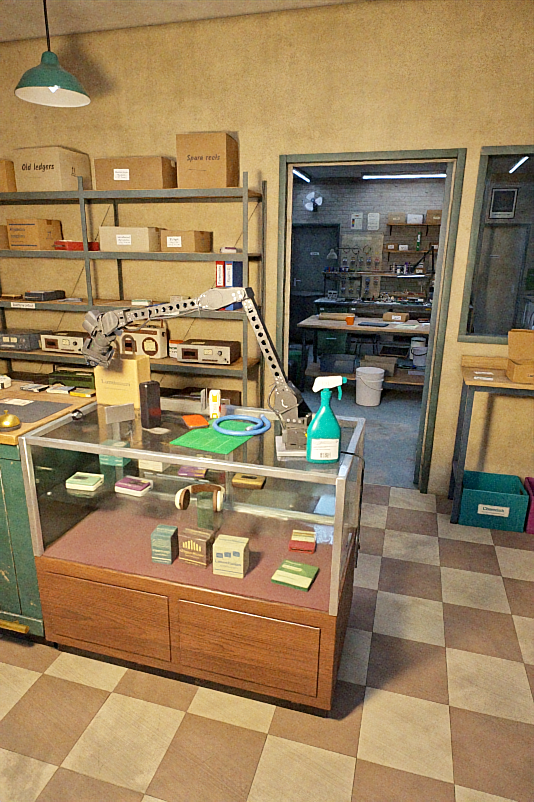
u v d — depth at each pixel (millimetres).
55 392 2304
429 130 2916
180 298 3453
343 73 2956
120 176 3109
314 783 1587
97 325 1762
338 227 9715
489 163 7306
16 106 3560
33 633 2052
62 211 3684
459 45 2768
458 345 3194
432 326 3318
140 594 1825
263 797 1544
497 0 2670
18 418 1853
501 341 3111
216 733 1746
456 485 3056
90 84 3376
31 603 2021
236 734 1744
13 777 1592
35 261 3859
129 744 1703
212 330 3619
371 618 2306
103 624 1918
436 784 1589
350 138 3039
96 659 2045
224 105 3183
